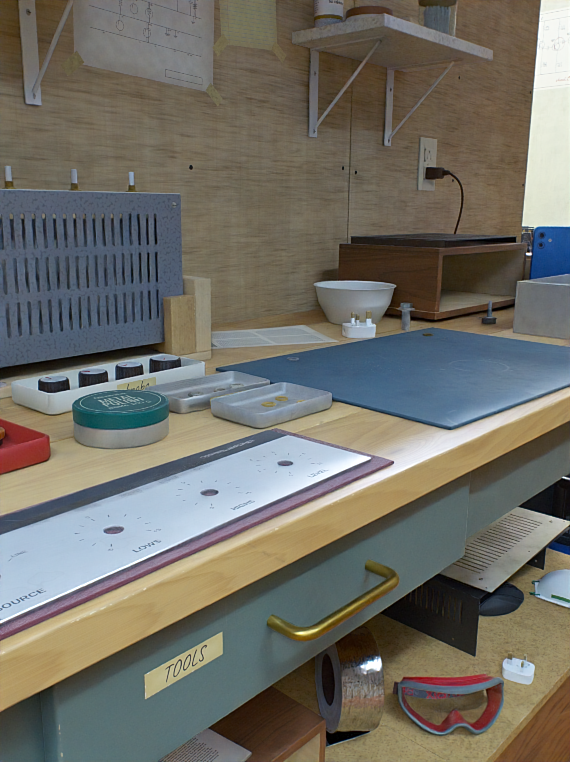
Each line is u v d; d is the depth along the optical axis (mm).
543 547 1411
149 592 379
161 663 422
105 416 581
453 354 966
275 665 503
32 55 932
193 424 658
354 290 1177
